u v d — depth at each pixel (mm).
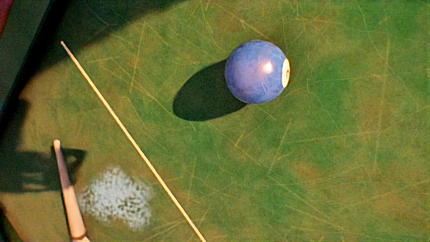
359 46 224
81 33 367
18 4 348
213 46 283
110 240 479
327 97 246
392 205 247
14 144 540
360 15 217
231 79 226
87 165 446
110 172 424
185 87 314
